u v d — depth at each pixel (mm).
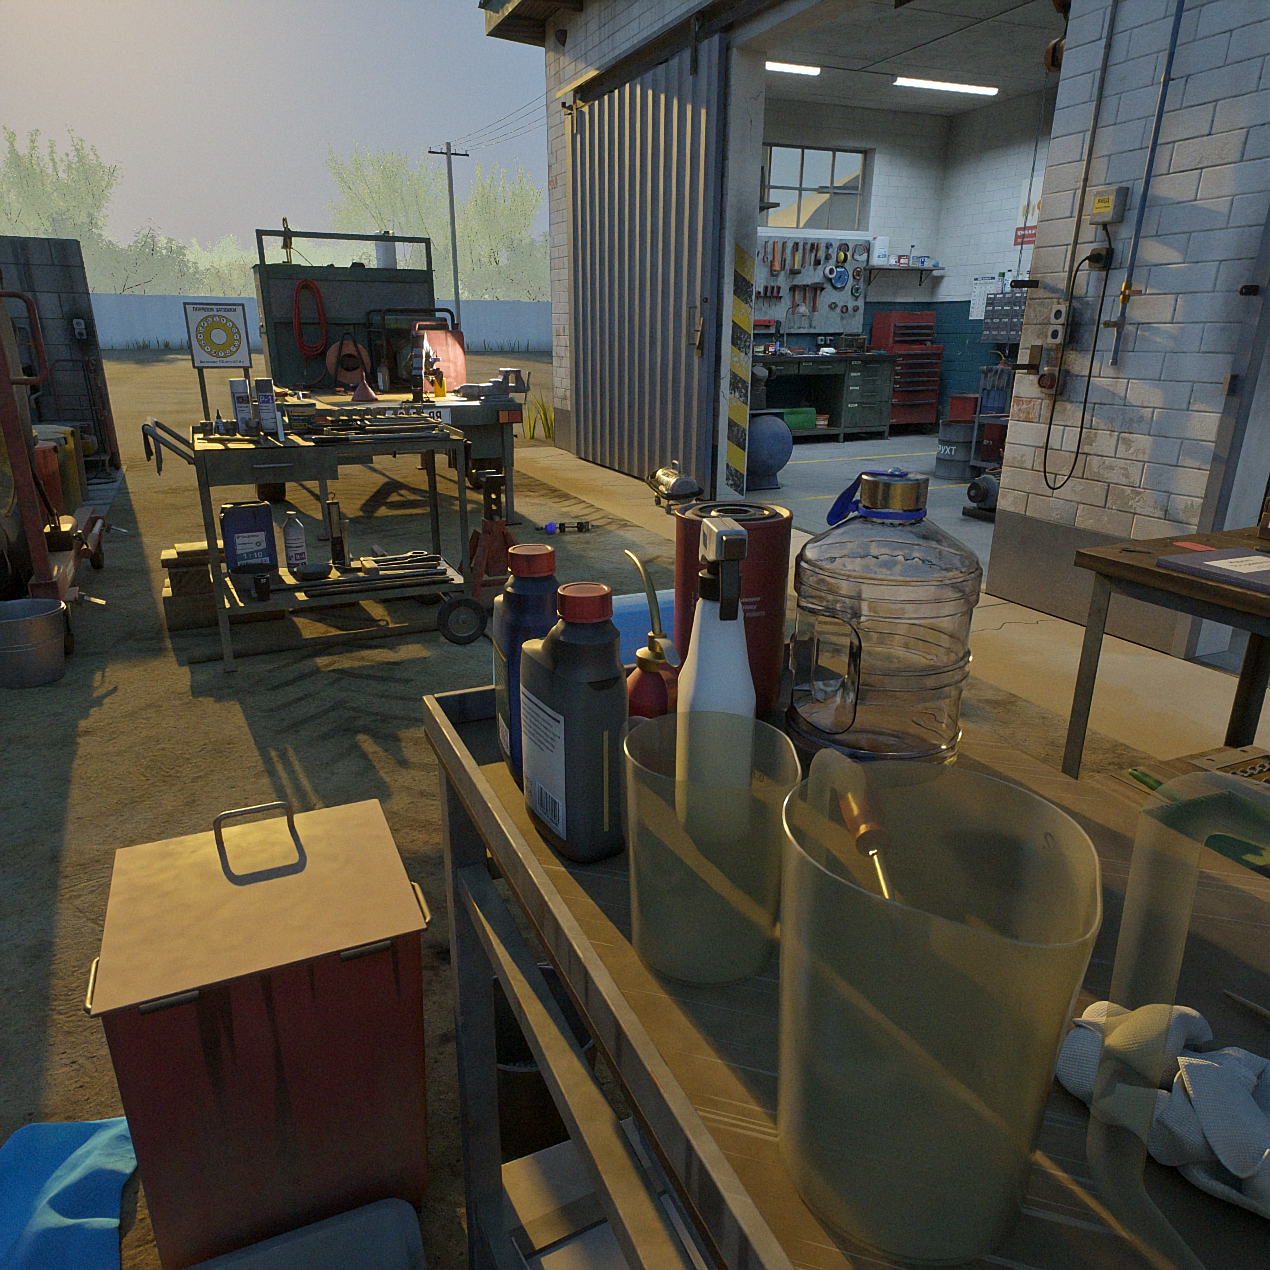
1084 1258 431
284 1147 1197
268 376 7279
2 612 3309
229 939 1155
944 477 7616
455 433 3558
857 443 9922
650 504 6546
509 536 4161
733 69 5785
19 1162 1406
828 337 10242
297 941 1151
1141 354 3529
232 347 3547
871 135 9785
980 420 7217
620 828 731
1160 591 1733
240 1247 1219
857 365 9787
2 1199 1361
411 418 3725
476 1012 1063
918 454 9067
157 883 1271
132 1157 1414
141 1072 1082
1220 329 3257
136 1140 1113
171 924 1185
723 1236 424
